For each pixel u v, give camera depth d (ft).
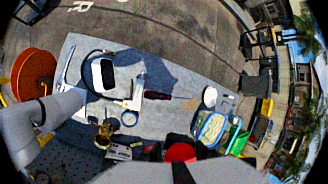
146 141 1.315
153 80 1.270
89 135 1.017
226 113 1.901
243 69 6.734
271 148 4.966
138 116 1.245
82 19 2.667
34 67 0.480
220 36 5.369
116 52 1.075
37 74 0.577
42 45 1.852
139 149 1.288
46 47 2.028
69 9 2.166
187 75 1.435
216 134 1.395
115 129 1.150
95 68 0.814
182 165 0.166
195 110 1.549
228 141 3.316
